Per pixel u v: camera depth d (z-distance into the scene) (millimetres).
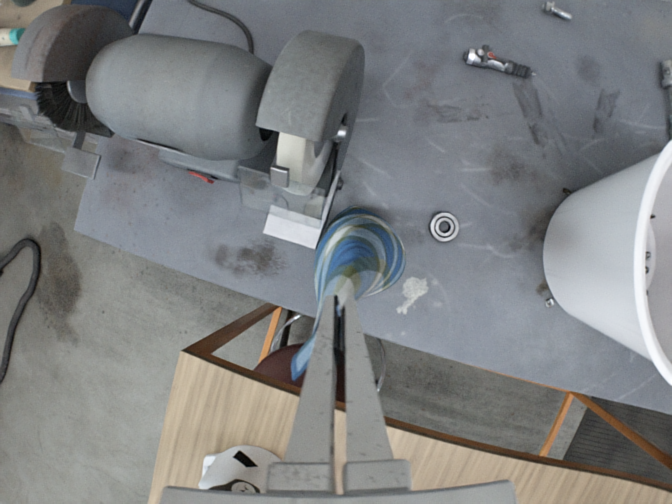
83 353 1573
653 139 499
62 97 405
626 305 301
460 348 533
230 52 361
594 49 510
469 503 87
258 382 608
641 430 1308
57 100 398
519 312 524
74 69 384
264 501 93
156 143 402
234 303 1495
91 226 595
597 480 544
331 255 294
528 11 522
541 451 1252
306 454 123
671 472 1287
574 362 514
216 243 571
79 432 1581
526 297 523
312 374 151
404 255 491
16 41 522
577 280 407
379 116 546
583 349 512
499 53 528
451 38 535
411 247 541
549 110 520
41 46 334
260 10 566
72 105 427
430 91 539
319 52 312
